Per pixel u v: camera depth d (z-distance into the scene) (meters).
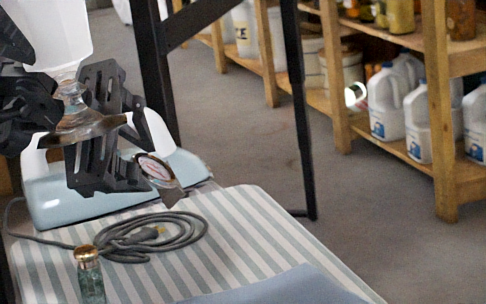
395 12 3.472
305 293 1.060
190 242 1.222
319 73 4.638
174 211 1.325
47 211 1.351
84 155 0.980
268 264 1.142
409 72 3.929
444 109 3.182
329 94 4.455
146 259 1.187
